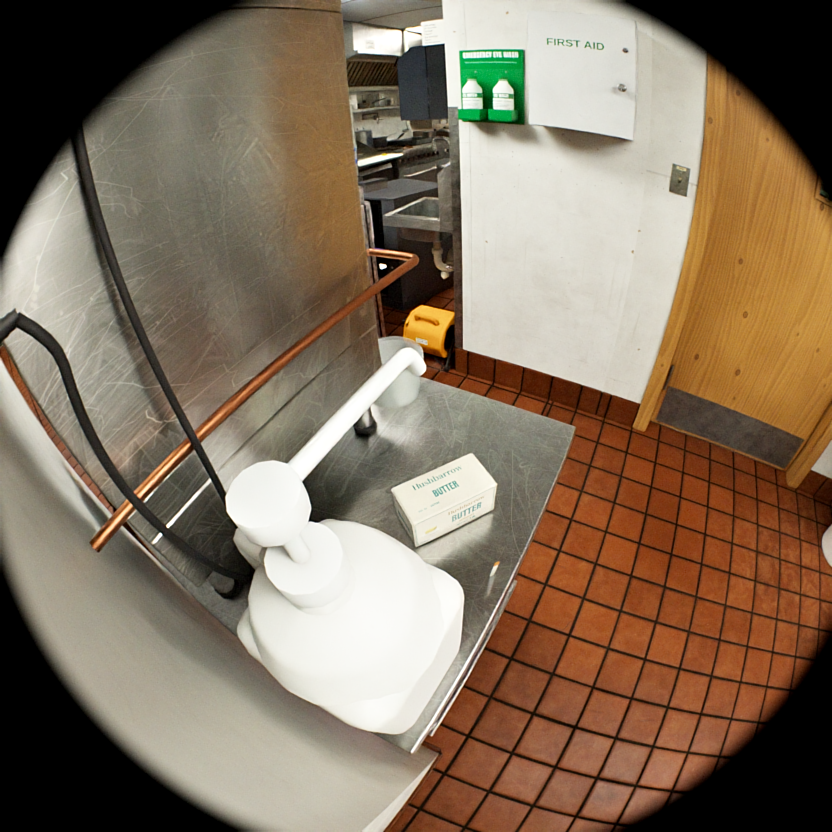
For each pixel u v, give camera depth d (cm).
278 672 22.4
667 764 74.8
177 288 27.6
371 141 357.0
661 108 90.4
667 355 151.3
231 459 39.4
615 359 168.4
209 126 23.0
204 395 33.9
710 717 82.8
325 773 15.3
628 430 183.7
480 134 131.4
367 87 357.6
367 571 24.4
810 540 121.8
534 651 114.8
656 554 135.1
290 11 21.6
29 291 15.5
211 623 52.6
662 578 127.3
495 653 115.8
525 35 93.1
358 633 21.8
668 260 127.6
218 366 34.4
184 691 13.5
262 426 42.6
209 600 46.1
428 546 52.6
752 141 81.6
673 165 102.4
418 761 43.3
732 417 156.4
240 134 26.1
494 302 182.8
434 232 179.4
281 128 29.5
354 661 21.1
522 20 88.6
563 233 144.3
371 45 221.3
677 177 104.6
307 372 46.6
